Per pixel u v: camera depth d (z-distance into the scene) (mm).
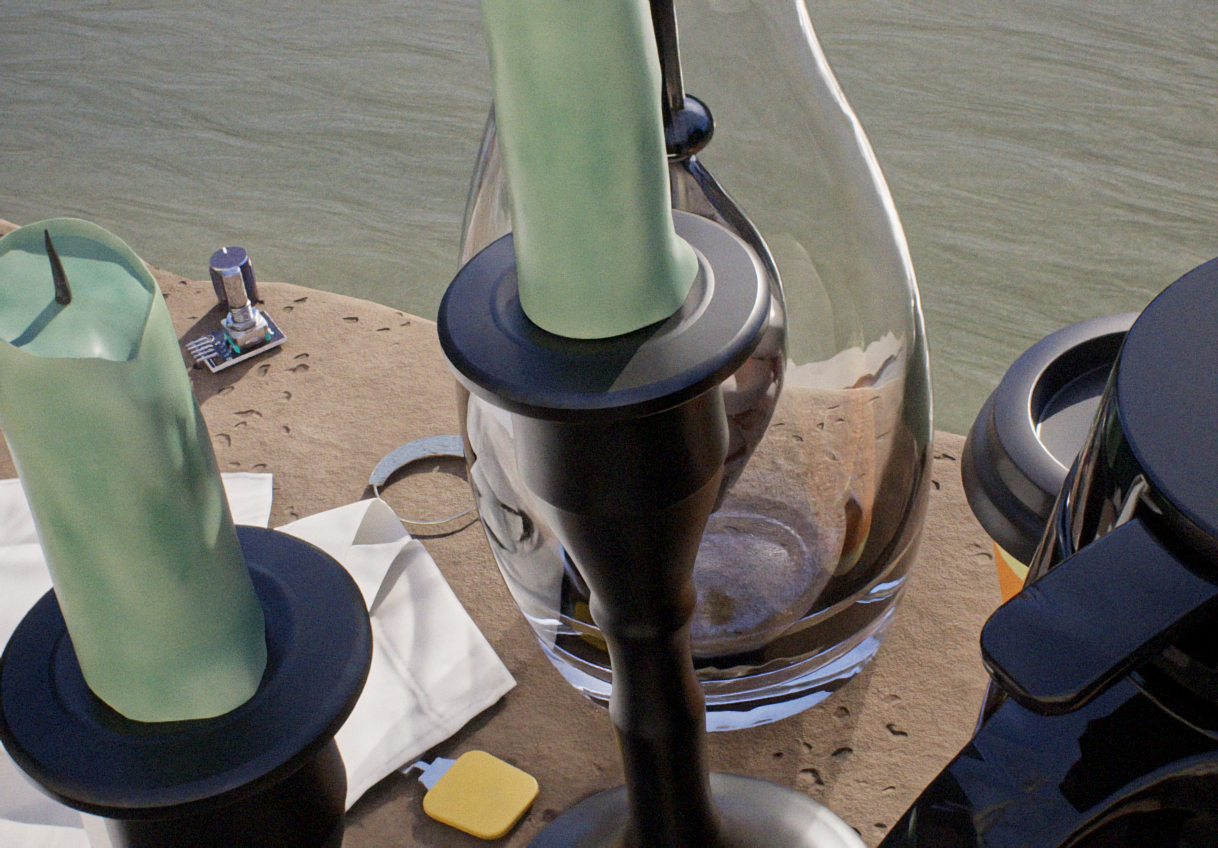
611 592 404
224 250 702
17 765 304
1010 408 440
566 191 346
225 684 304
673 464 377
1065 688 254
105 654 300
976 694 538
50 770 301
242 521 602
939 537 585
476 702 550
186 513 291
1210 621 319
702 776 445
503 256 387
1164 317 294
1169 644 258
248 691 306
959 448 613
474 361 364
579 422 356
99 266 283
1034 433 433
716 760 531
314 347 684
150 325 278
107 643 299
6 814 536
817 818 501
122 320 278
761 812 500
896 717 535
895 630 559
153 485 283
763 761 529
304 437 649
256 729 302
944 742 527
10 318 274
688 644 424
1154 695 274
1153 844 279
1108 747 271
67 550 288
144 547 288
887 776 520
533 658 565
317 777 324
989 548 582
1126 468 275
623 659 420
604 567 396
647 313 363
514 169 350
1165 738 269
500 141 353
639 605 406
